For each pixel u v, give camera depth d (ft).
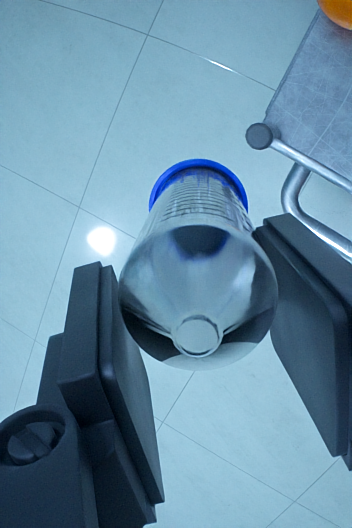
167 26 3.727
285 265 0.242
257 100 3.774
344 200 3.878
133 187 4.589
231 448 5.556
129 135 4.357
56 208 5.026
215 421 5.469
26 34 4.212
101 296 0.254
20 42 4.277
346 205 3.891
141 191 4.577
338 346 0.195
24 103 4.593
